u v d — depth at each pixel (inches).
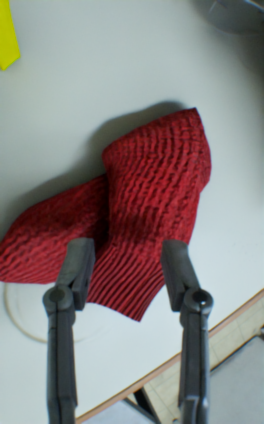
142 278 6.38
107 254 5.57
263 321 60.63
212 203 8.11
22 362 6.92
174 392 55.05
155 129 5.85
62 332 3.04
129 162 5.59
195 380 2.54
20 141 6.06
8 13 3.86
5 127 5.90
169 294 4.16
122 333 7.81
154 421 20.30
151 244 5.69
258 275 9.30
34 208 5.80
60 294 3.52
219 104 7.65
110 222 5.47
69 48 6.04
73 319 3.73
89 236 6.33
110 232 5.41
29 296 6.72
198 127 5.87
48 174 6.40
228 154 8.02
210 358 56.71
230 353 58.67
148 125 5.98
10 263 5.75
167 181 5.45
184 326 3.46
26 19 5.57
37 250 5.77
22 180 6.22
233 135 7.98
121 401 17.77
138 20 6.45
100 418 17.24
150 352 8.27
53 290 3.58
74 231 5.97
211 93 7.50
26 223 5.61
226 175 8.12
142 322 7.97
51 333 3.03
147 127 5.91
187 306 3.49
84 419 7.91
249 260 9.02
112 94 6.58
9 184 6.14
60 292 3.55
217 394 50.26
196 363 2.72
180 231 5.79
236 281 8.98
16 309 6.65
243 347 58.23
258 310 59.25
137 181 5.37
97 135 6.63
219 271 8.64
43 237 5.71
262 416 40.83
